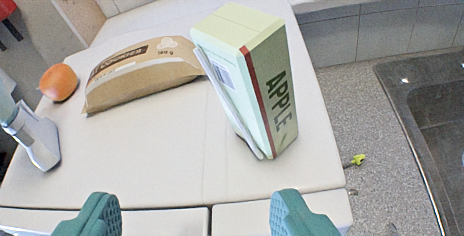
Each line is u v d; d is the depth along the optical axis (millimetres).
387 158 444
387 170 430
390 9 488
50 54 569
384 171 431
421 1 463
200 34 144
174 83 297
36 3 452
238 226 188
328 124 219
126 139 273
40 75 623
